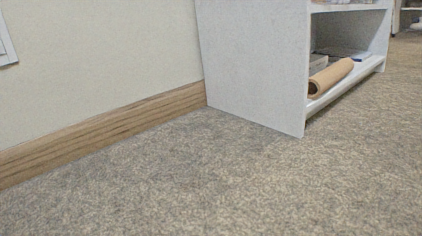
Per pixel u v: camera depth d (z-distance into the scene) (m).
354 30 0.923
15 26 0.403
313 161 0.429
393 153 0.406
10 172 0.461
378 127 0.502
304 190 0.364
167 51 0.641
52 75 0.477
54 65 0.473
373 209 0.301
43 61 0.457
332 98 0.669
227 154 0.495
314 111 0.608
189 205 0.372
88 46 0.508
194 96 0.733
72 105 0.524
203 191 0.399
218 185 0.408
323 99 0.532
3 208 0.402
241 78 0.595
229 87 0.648
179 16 0.629
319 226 0.296
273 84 0.517
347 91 0.736
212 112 0.714
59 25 0.455
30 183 0.476
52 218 0.370
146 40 0.593
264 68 0.521
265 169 0.430
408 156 0.389
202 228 0.326
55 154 0.518
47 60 0.461
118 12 0.525
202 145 0.542
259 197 0.367
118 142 0.611
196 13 0.640
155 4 0.576
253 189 0.386
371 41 0.882
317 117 0.593
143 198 0.400
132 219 0.356
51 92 0.486
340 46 1.004
